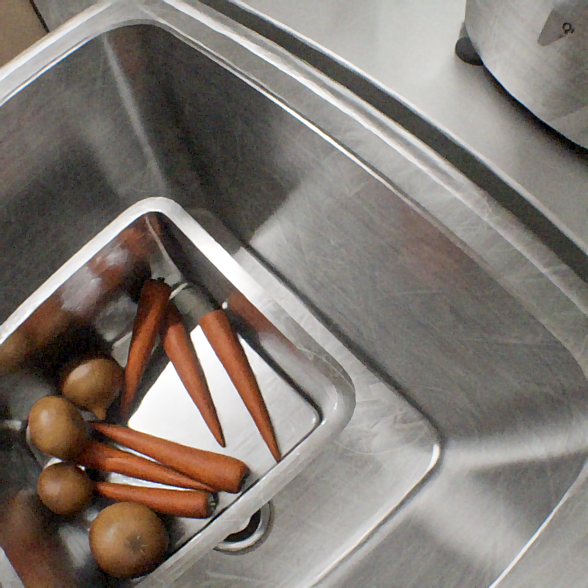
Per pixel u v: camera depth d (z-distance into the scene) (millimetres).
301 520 442
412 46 296
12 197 374
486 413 345
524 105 258
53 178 399
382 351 445
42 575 317
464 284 260
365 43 298
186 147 473
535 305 223
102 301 450
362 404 485
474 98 276
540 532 183
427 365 381
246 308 407
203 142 433
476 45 274
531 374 261
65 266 393
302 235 403
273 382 494
